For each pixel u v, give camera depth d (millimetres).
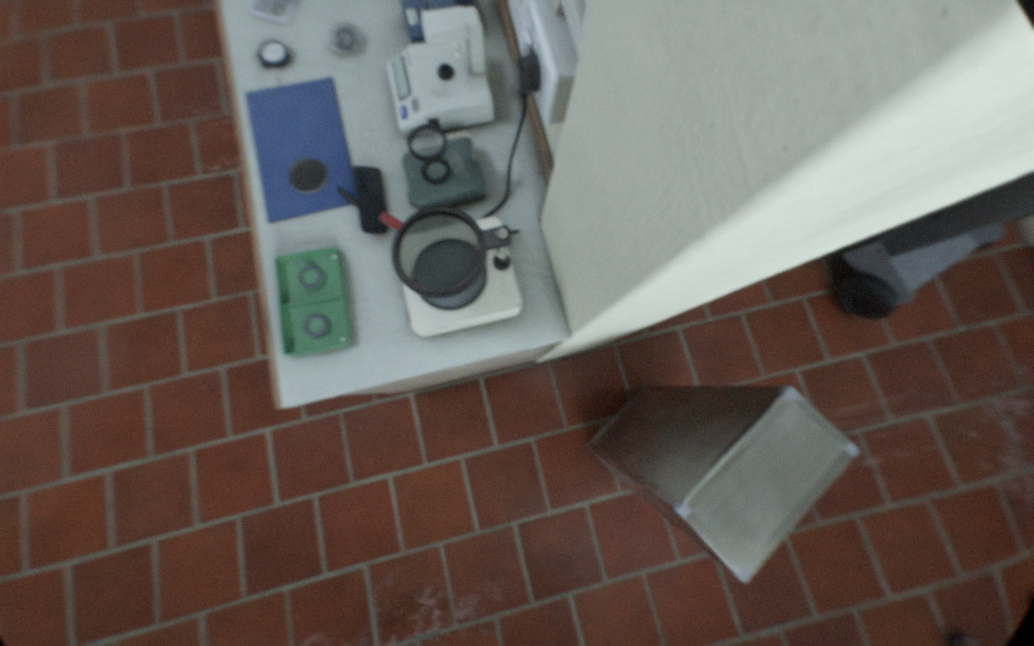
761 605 1334
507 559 1344
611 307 441
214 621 1296
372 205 701
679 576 1345
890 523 1392
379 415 1425
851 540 1378
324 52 781
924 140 151
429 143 749
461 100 697
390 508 1367
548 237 685
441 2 778
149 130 1616
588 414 1440
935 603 1349
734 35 177
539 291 698
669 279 325
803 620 1331
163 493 1364
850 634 1325
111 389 1425
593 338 861
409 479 1386
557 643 1300
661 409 1136
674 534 1369
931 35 111
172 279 1503
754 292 1539
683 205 247
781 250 320
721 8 181
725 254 278
